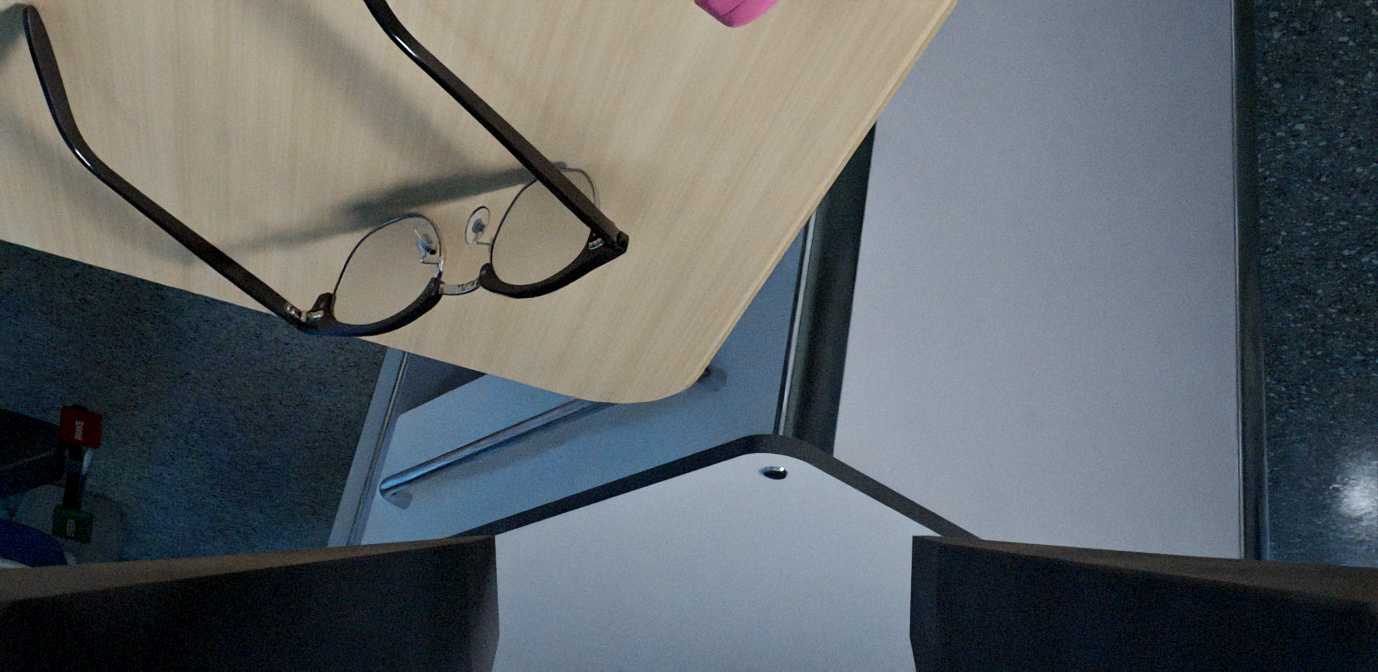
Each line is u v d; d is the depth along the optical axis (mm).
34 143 522
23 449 2737
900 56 406
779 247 501
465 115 464
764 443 644
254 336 2640
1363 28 1545
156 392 2938
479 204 508
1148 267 912
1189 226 961
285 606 86
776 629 846
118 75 477
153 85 478
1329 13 1535
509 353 602
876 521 686
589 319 566
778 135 446
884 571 739
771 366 698
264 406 2908
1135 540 818
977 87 843
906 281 749
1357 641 60
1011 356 791
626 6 407
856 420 695
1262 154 1747
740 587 795
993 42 868
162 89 479
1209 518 876
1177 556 95
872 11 392
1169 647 77
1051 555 96
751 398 699
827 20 398
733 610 830
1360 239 1857
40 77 452
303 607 88
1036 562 96
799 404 666
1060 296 838
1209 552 865
